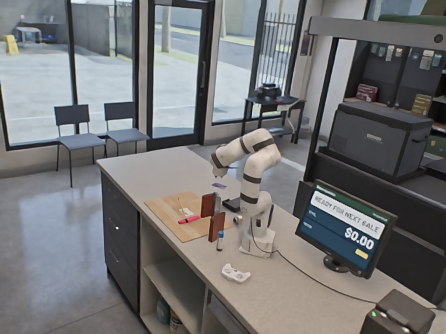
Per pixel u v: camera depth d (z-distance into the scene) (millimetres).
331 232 1465
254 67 5693
